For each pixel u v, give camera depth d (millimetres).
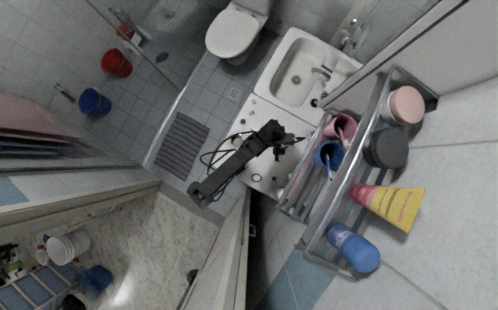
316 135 580
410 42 235
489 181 151
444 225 184
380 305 206
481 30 146
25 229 548
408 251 216
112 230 1813
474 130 192
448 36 183
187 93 1867
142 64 1882
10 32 808
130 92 1870
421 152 280
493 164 152
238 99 1863
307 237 315
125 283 1788
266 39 1888
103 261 1798
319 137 716
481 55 170
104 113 1814
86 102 1705
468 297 118
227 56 1430
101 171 1242
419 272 184
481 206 149
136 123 1857
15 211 491
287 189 576
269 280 602
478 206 153
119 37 1734
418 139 299
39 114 981
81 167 1072
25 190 610
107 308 1772
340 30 1279
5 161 646
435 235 190
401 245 233
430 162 252
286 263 563
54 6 991
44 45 1080
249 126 1007
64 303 1326
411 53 246
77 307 1361
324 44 1025
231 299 326
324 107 618
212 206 1823
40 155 897
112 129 1855
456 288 134
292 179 618
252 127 1007
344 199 318
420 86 287
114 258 1800
